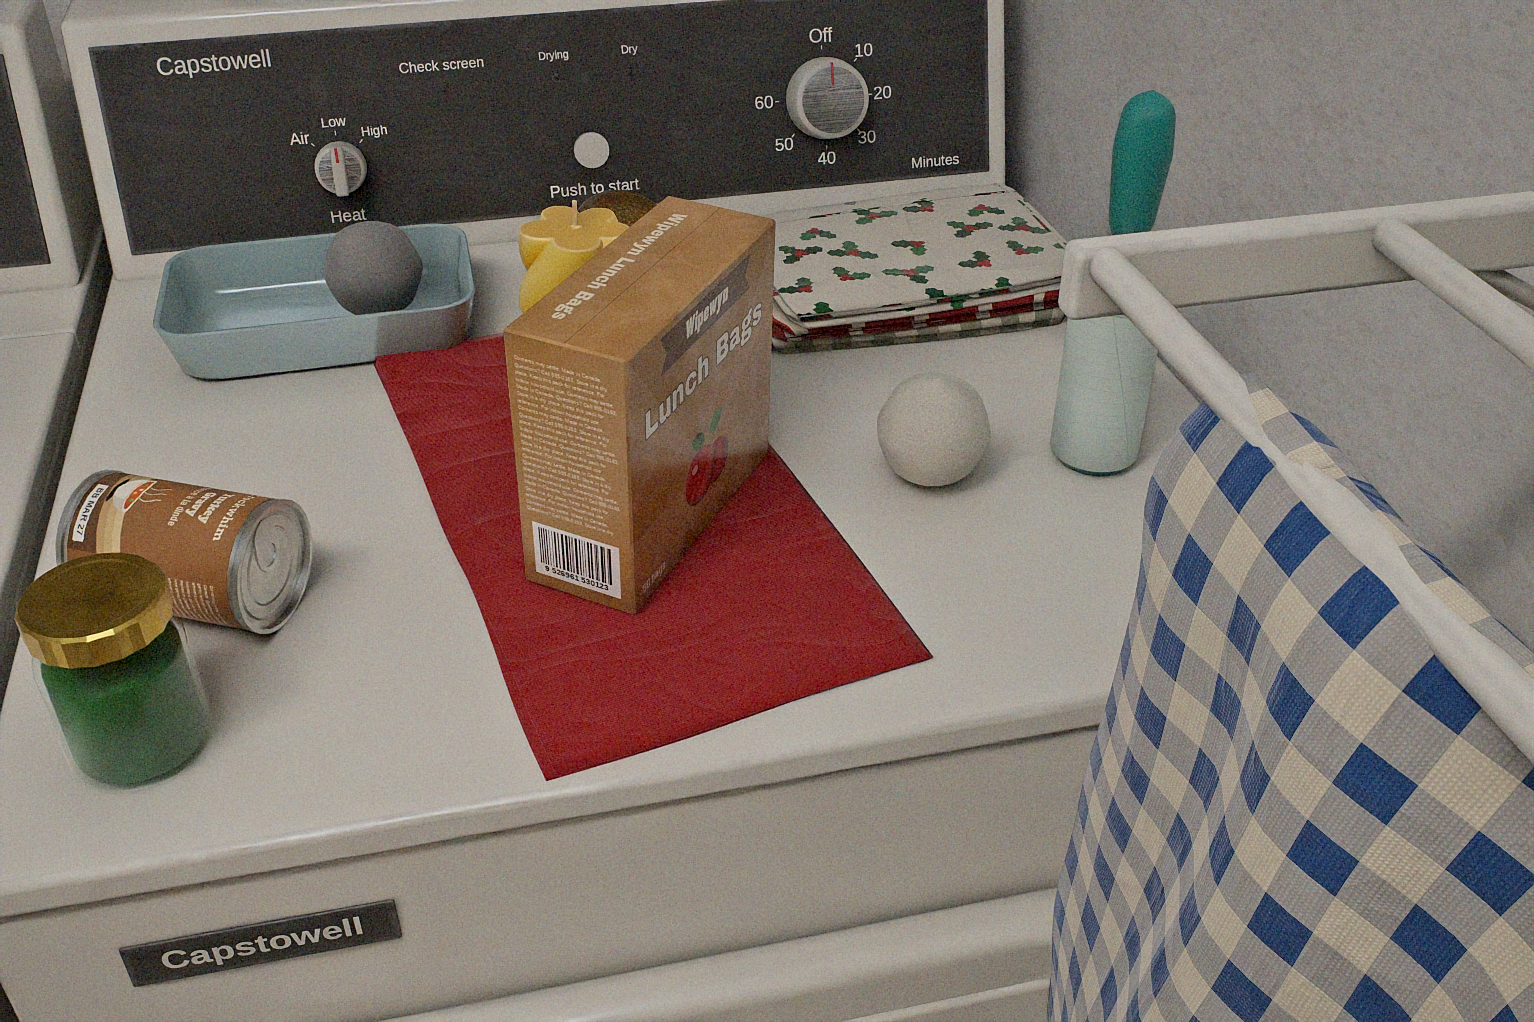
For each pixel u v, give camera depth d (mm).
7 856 615
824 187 1130
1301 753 350
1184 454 405
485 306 1009
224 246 995
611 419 673
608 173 1088
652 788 658
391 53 1026
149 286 1031
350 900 659
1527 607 698
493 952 704
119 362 946
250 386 922
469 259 978
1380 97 753
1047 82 1150
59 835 625
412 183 1058
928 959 737
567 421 685
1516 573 702
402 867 655
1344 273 483
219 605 697
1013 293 971
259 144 1026
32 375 933
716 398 762
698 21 1067
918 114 1127
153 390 918
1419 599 320
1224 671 393
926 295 955
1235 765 390
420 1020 702
